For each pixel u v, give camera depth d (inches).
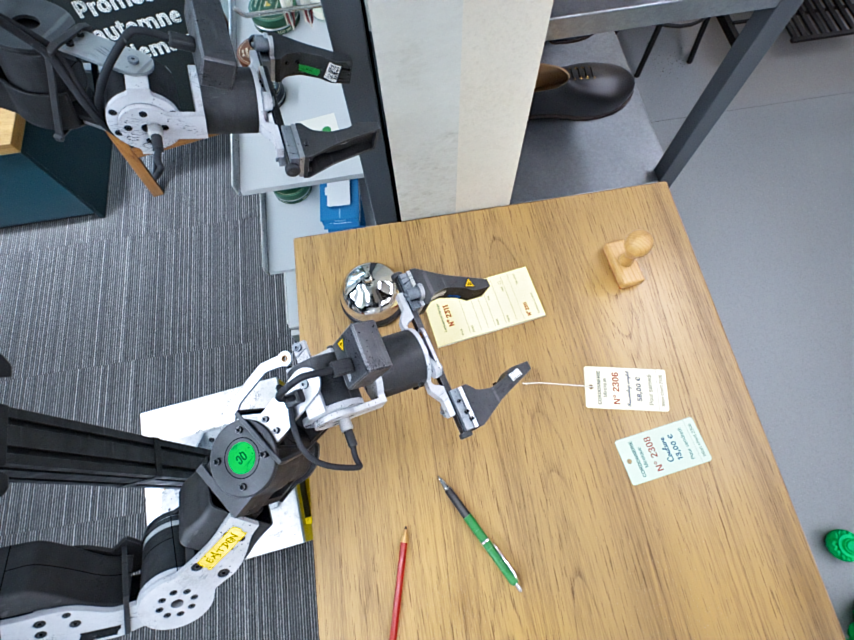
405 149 20.88
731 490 20.67
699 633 18.93
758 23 22.88
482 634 19.18
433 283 19.47
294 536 39.36
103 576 16.44
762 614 19.08
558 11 20.70
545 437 21.71
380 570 20.10
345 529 20.69
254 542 16.87
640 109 35.93
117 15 55.53
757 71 77.96
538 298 23.81
